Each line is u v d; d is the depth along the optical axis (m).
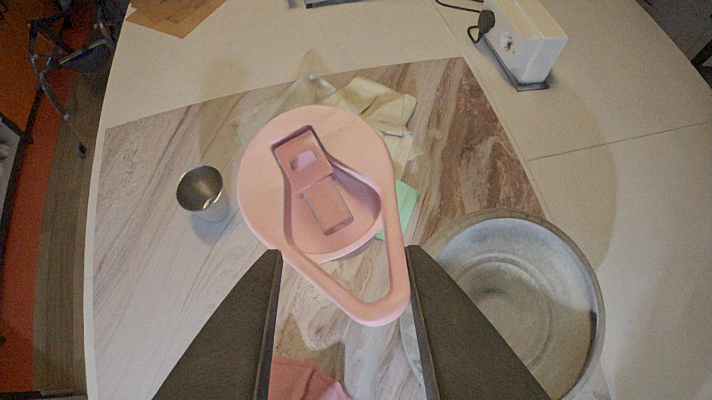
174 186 0.581
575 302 0.448
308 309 0.501
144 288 0.504
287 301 0.506
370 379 0.461
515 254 0.490
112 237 0.538
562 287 0.462
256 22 0.770
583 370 0.394
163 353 0.463
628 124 0.671
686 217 0.574
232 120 0.640
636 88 0.725
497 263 0.491
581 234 0.557
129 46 0.748
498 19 0.631
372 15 0.783
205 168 0.512
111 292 0.498
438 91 0.680
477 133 0.638
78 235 1.461
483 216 0.459
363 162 0.144
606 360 0.464
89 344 0.460
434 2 0.816
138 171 0.594
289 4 0.801
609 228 0.562
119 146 0.617
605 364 0.461
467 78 0.699
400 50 0.730
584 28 0.814
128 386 0.438
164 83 0.688
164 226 0.550
